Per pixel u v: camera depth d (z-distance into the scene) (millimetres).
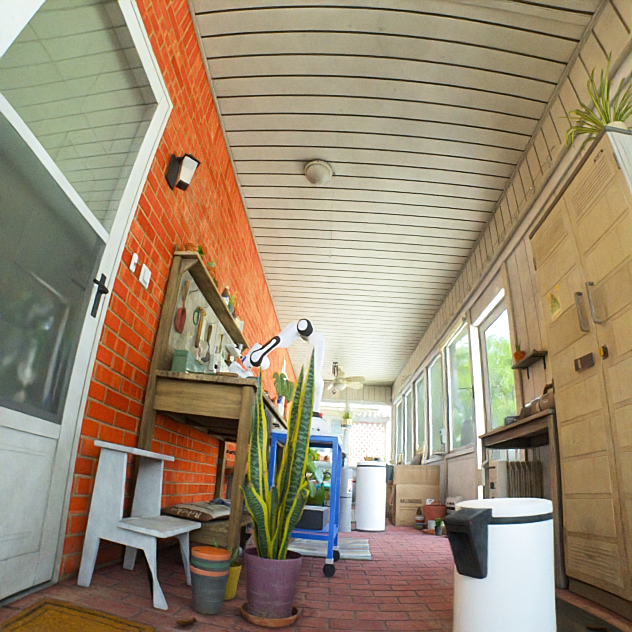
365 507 3766
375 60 2150
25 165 905
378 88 2334
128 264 1570
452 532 776
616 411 1186
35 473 987
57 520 1065
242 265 3630
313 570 1902
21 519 912
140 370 1724
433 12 1822
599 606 1136
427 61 2121
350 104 2470
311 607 1287
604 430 1245
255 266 4209
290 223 3753
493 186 3026
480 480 2437
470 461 3782
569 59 1901
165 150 1834
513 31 1831
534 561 682
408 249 4008
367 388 9314
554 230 1705
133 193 1567
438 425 5363
